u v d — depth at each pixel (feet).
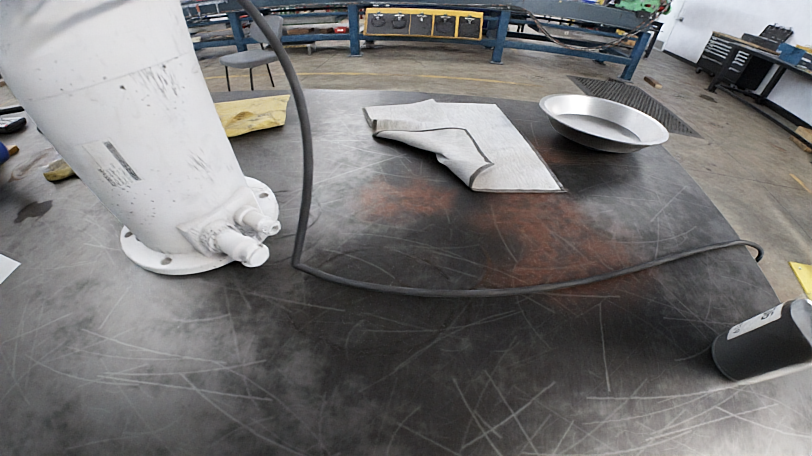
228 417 0.471
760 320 0.436
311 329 0.609
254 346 0.578
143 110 0.428
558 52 10.556
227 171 0.654
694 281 0.670
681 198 0.916
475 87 9.069
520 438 0.445
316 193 0.914
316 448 0.439
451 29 10.090
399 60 11.299
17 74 0.303
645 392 0.485
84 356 0.530
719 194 5.410
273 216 0.801
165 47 0.397
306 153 0.593
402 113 1.295
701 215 0.854
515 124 1.240
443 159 0.976
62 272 0.690
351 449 0.440
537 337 0.589
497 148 1.091
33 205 0.897
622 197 0.912
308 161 0.599
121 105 0.400
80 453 0.382
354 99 1.429
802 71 6.608
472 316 0.630
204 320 0.615
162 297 0.652
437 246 0.769
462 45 13.768
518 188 0.924
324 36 11.203
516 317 0.625
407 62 11.080
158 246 0.675
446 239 0.785
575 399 0.490
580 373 0.527
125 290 0.660
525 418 0.472
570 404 0.484
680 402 0.459
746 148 7.179
